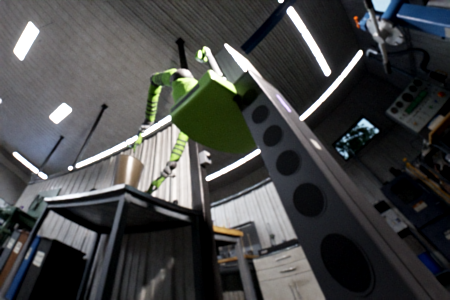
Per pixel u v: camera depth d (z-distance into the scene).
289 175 0.202
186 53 4.232
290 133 0.282
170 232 0.611
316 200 0.123
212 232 0.511
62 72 4.822
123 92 4.635
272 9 3.791
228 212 1.859
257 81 0.529
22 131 5.821
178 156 0.896
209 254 0.377
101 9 4.338
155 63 4.366
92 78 4.689
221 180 4.899
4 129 6.158
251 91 0.521
